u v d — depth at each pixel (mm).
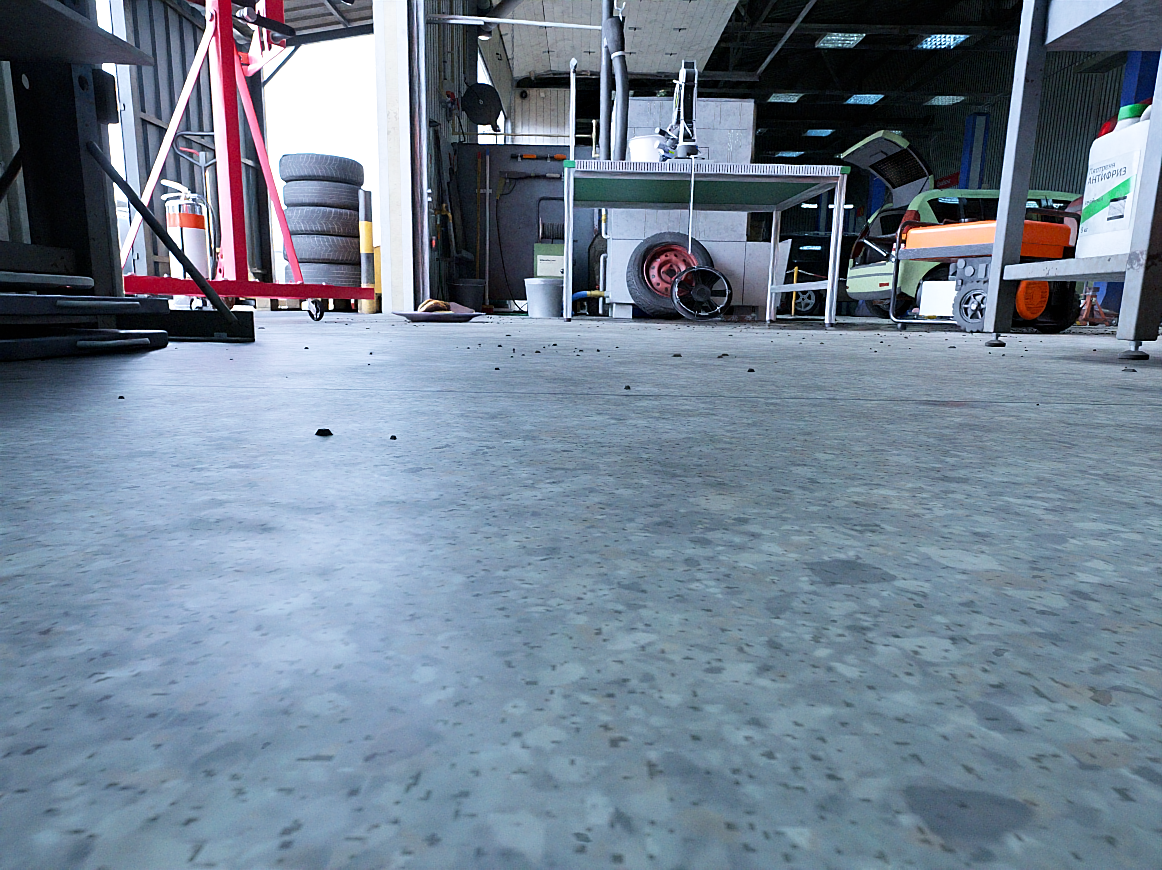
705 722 118
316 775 103
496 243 6219
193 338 1164
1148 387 711
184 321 1212
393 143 4675
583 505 247
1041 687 132
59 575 176
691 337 1796
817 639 149
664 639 148
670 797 100
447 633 149
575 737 114
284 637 146
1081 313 6026
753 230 5415
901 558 200
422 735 113
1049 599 173
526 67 9674
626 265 4934
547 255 5678
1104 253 1404
